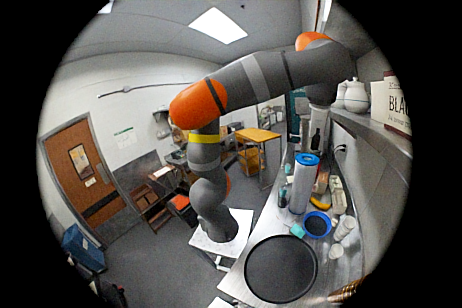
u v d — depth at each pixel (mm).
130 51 1138
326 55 116
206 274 873
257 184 2256
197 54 2245
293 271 289
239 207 1807
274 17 993
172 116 272
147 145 1815
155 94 1797
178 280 786
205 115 260
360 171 380
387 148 56
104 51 732
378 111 114
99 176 1130
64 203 518
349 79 343
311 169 439
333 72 131
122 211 1417
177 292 639
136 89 1475
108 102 1125
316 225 450
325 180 609
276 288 244
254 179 2431
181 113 253
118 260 847
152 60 1553
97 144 1071
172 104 257
